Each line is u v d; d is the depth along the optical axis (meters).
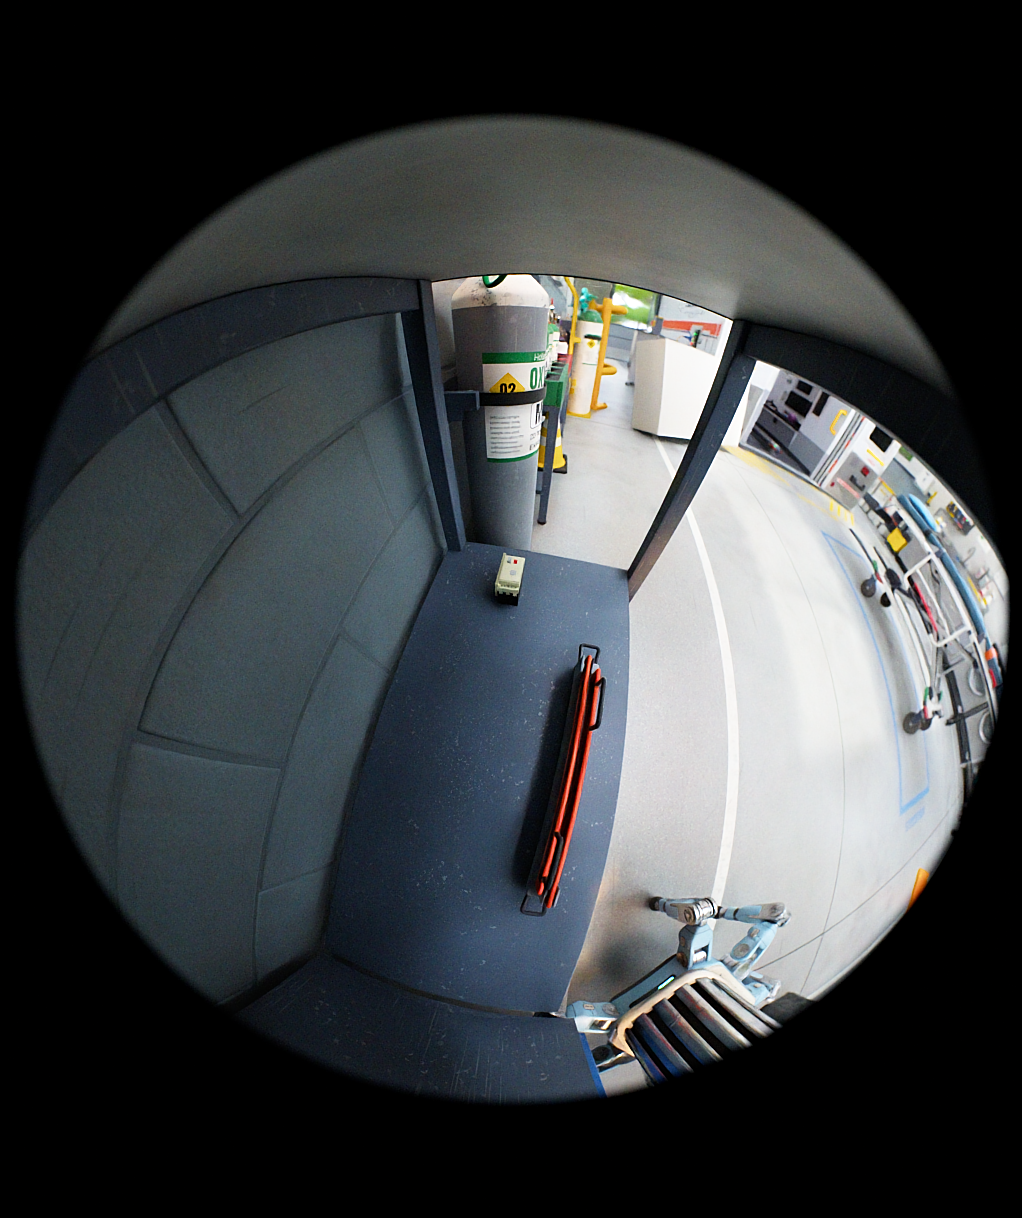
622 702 0.491
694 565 1.043
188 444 0.097
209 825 0.120
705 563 1.052
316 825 0.303
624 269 0.126
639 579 0.631
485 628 0.576
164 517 0.096
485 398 0.452
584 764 0.358
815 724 0.630
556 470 1.099
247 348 0.079
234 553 0.177
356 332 0.209
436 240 0.079
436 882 0.312
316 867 0.281
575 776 0.373
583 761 0.361
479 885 0.314
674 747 0.666
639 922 0.386
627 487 1.332
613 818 0.376
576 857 0.341
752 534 1.203
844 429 1.276
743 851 0.449
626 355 4.608
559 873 0.270
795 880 0.318
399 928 0.249
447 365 0.464
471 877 0.322
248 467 0.165
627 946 0.342
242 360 0.104
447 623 0.581
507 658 0.541
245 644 0.204
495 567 0.664
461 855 0.344
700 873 0.443
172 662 0.117
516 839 0.362
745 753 0.626
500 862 0.339
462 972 0.203
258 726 0.219
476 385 0.437
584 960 0.330
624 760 0.658
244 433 0.146
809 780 0.519
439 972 0.199
